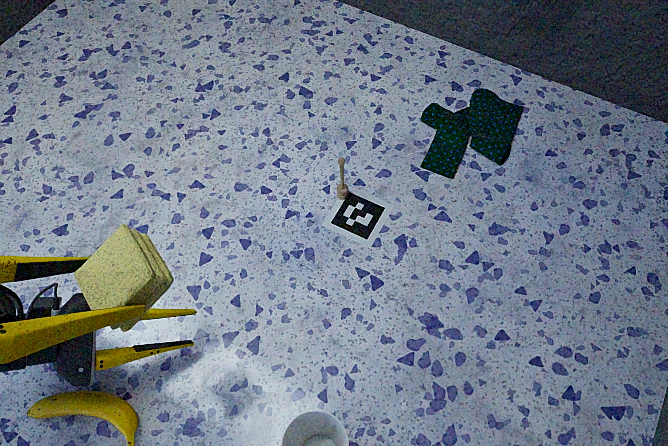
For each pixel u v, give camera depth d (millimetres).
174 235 889
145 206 918
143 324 815
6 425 746
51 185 943
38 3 1152
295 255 867
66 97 1044
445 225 890
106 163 964
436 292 832
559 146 965
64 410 729
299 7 1160
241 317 817
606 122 990
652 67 915
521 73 1054
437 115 993
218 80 1059
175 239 886
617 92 988
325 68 1069
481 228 886
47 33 1133
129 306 495
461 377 767
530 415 740
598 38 924
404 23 1121
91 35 1128
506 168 943
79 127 1006
